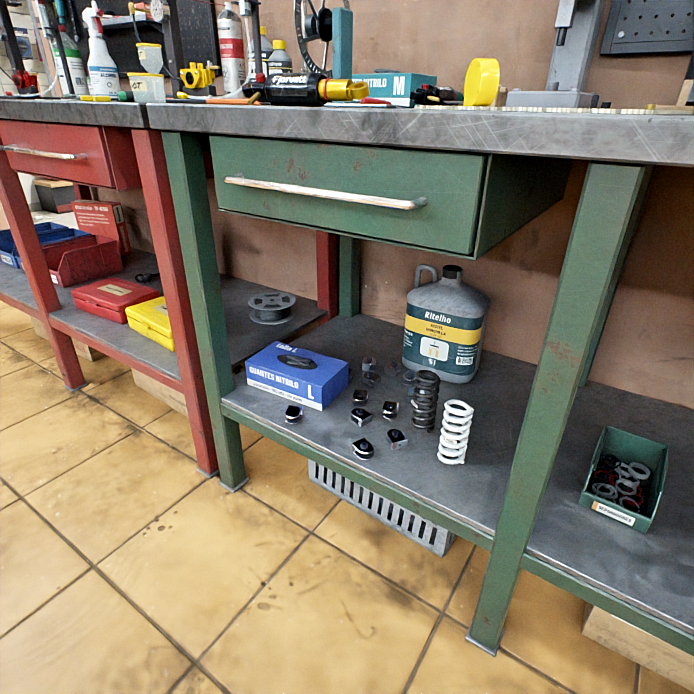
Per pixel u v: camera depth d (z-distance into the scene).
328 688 0.776
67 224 3.613
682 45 0.798
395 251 1.318
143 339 1.266
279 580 0.949
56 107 0.903
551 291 1.113
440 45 1.035
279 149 0.643
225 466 1.131
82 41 1.703
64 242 1.690
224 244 1.735
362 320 1.405
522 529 0.673
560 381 0.548
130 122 0.792
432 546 1.008
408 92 0.956
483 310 1.007
